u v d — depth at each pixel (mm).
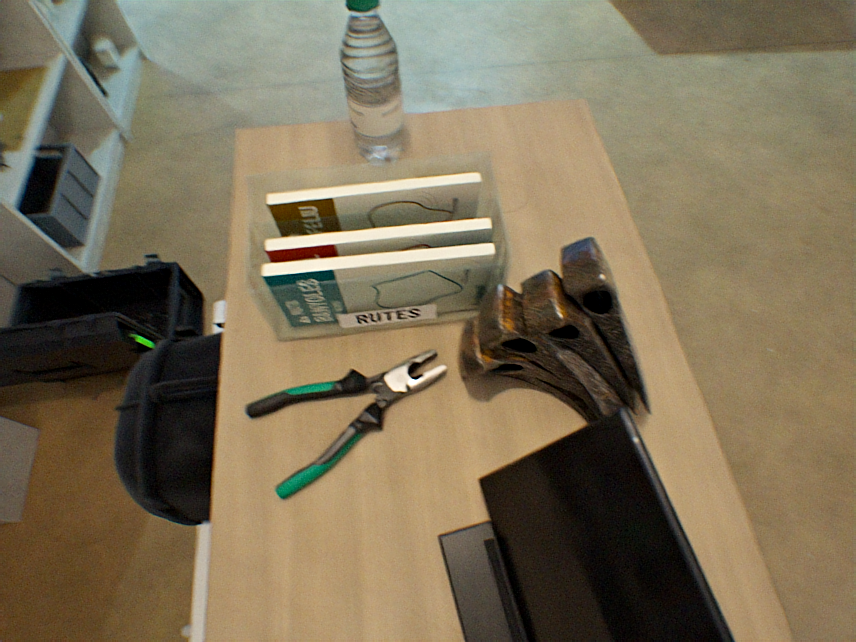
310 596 413
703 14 2700
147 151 2227
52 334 1225
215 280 1915
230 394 493
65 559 1468
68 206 1808
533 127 664
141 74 2469
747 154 2220
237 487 453
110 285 1709
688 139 2261
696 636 262
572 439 338
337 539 433
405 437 474
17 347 1218
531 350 437
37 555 1472
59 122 2108
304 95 2393
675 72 2475
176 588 1435
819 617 1398
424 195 486
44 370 1383
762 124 2308
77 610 1407
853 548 1481
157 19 2678
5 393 1705
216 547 430
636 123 2307
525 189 614
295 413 485
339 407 488
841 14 2712
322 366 507
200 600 700
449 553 418
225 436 474
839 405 1686
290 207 474
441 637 400
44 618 1397
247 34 2613
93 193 1971
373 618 406
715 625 254
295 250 447
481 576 410
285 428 478
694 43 2582
